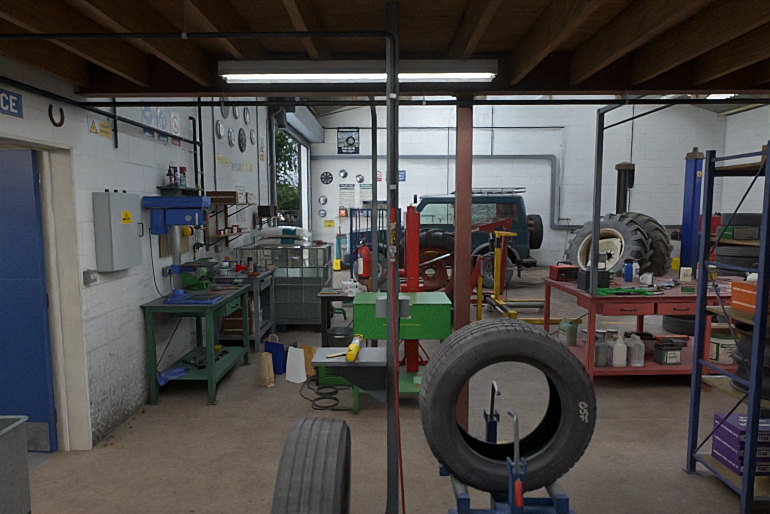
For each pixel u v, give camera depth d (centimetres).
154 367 419.8
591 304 438.0
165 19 262.3
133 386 402.2
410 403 422.8
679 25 273.2
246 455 335.1
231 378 485.7
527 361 173.9
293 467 163.0
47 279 331.0
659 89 322.0
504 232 779.2
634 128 1327.2
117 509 275.6
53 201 325.7
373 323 393.0
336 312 766.4
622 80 327.6
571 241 969.7
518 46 302.5
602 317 747.0
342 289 505.3
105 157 362.7
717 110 1304.9
